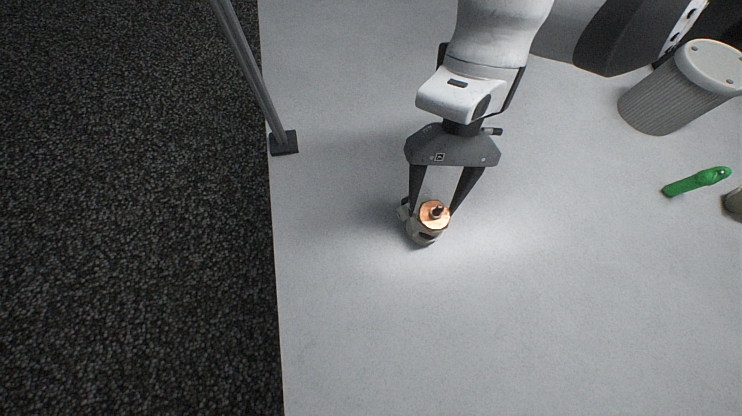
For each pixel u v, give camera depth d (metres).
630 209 0.550
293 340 0.420
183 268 1.305
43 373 1.106
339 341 0.423
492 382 0.411
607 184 0.572
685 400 0.416
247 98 1.762
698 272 0.503
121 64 1.823
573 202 0.549
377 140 0.586
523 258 0.495
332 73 0.661
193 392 1.108
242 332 1.207
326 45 0.701
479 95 0.242
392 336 0.430
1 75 1.727
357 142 0.580
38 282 1.245
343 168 0.552
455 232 0.508
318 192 0.527
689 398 0.417
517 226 0.520
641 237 0.526
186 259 1.324
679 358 0.440
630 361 0.434
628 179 0.580
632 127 0.643
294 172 0.542
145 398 1.091
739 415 0.412
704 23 0.602
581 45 0.244
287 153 0.553
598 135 0.627
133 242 1.343
